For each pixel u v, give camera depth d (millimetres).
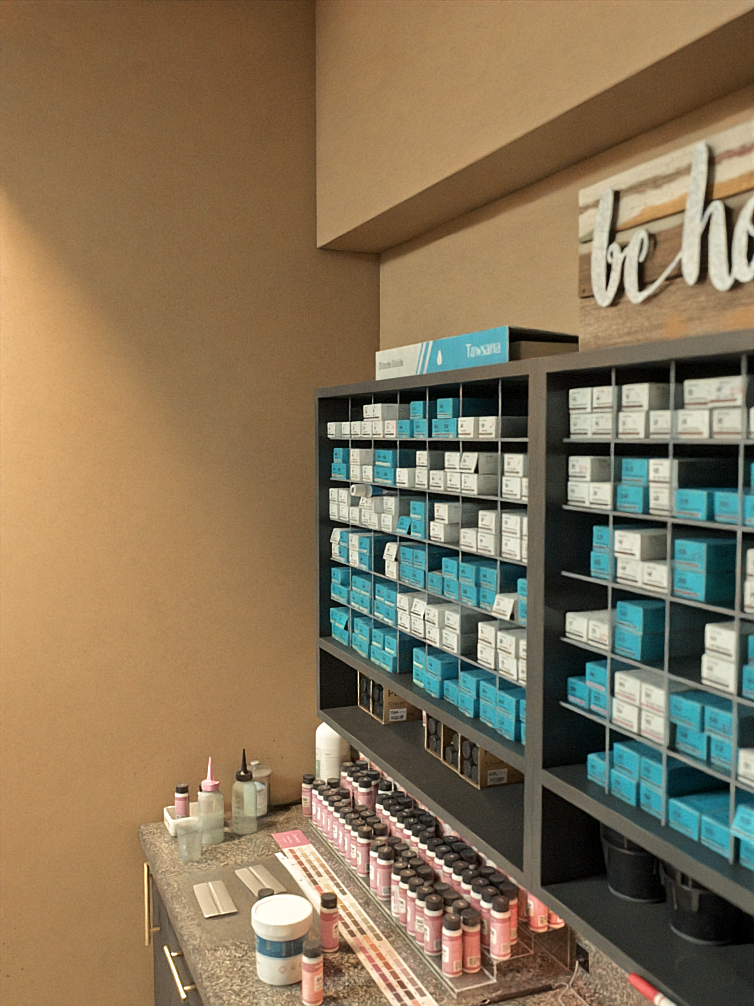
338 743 2272
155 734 2234
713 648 1029
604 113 1340
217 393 2237
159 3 2127
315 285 2314
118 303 2136
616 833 1257
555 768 1293
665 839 1066
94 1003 2220
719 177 973
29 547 2096
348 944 1709
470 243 1941
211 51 2179
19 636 2101
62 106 2062
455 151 1633
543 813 1297
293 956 1578
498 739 1416
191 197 2183
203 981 1598
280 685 2347
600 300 1147
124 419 2158
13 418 2066
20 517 2085
